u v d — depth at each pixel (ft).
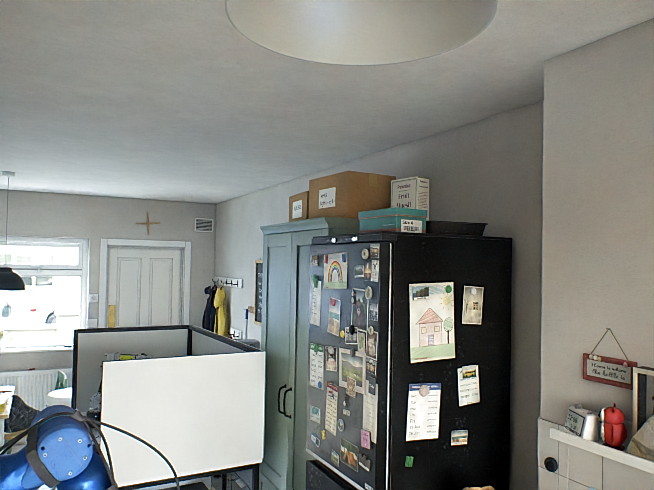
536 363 7.459
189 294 21.041
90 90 7.451
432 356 7.062
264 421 11.108
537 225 7.510
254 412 10.359
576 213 5.646
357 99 7.622
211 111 8.374
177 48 5.921
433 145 9.578
